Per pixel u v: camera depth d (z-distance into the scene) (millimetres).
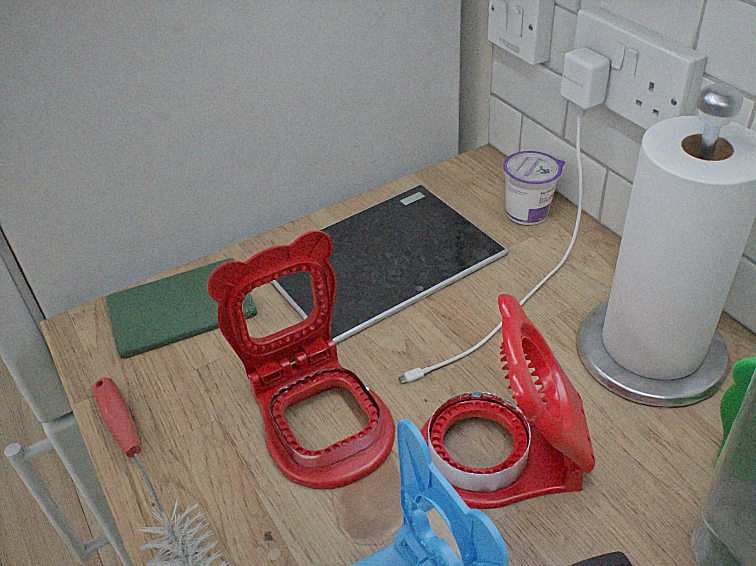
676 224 589
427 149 1030
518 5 832
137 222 854
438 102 992
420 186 963
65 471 1763
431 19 910
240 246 904
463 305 810
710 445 662
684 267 611
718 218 574
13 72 692
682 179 563
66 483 1738
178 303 822
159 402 732
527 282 831
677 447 663
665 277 625
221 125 841
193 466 675
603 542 600
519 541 605
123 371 764
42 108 725
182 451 688
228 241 938
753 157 575
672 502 623
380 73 916
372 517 628
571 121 870
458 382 731
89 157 779
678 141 597
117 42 728
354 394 701
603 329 742
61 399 939
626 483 639
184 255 915
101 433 707
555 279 832
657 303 646
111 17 711
